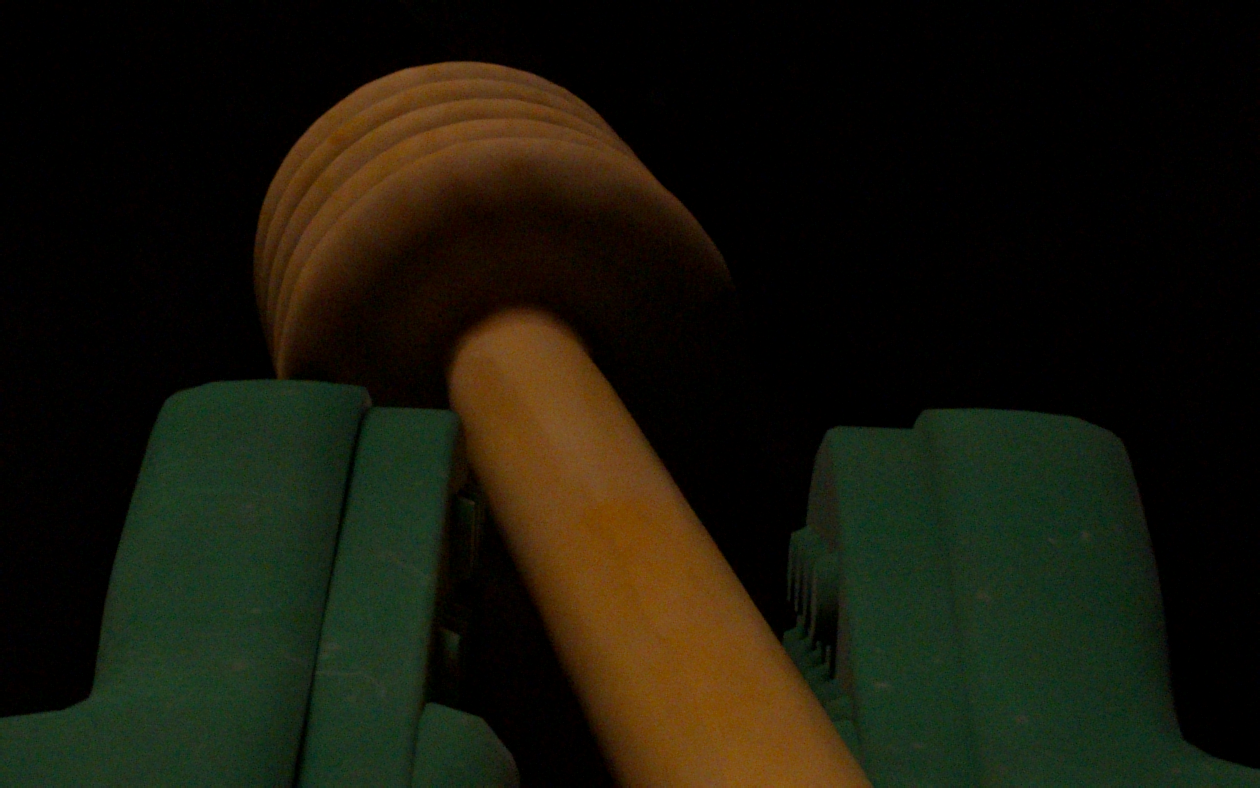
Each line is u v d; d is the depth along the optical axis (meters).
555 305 0.143
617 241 0.143
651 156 0.323
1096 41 0.304
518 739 0.337
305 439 0.110
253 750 0.093
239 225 0.343
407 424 0.113
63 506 0.355
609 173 0.143
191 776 0.092
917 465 0.112
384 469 0.110
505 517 0.123
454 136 0.148
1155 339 0.305
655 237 0.143
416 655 0.100
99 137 0.348
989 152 0.310
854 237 0.316
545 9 0.326
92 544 0.354
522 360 0.134
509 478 0.124
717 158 0.321
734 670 0.098
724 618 0.103
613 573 0.108
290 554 0.104
